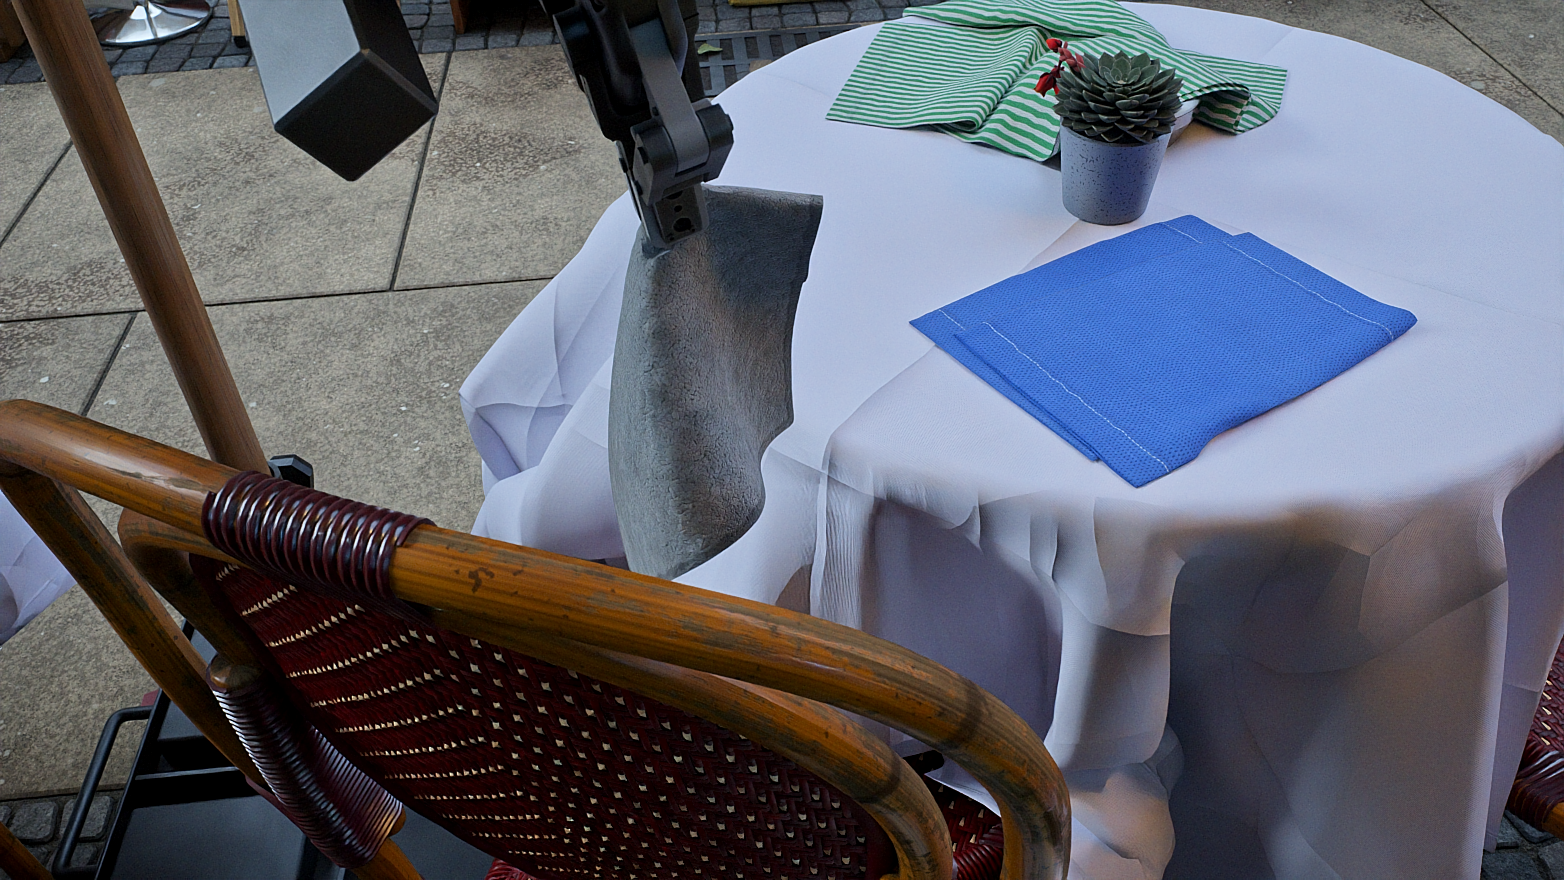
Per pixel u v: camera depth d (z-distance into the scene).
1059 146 0.827
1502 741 0.798
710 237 0.464
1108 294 0.738
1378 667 0.661
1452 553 0.631
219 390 0.918
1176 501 0.606
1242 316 0.717
